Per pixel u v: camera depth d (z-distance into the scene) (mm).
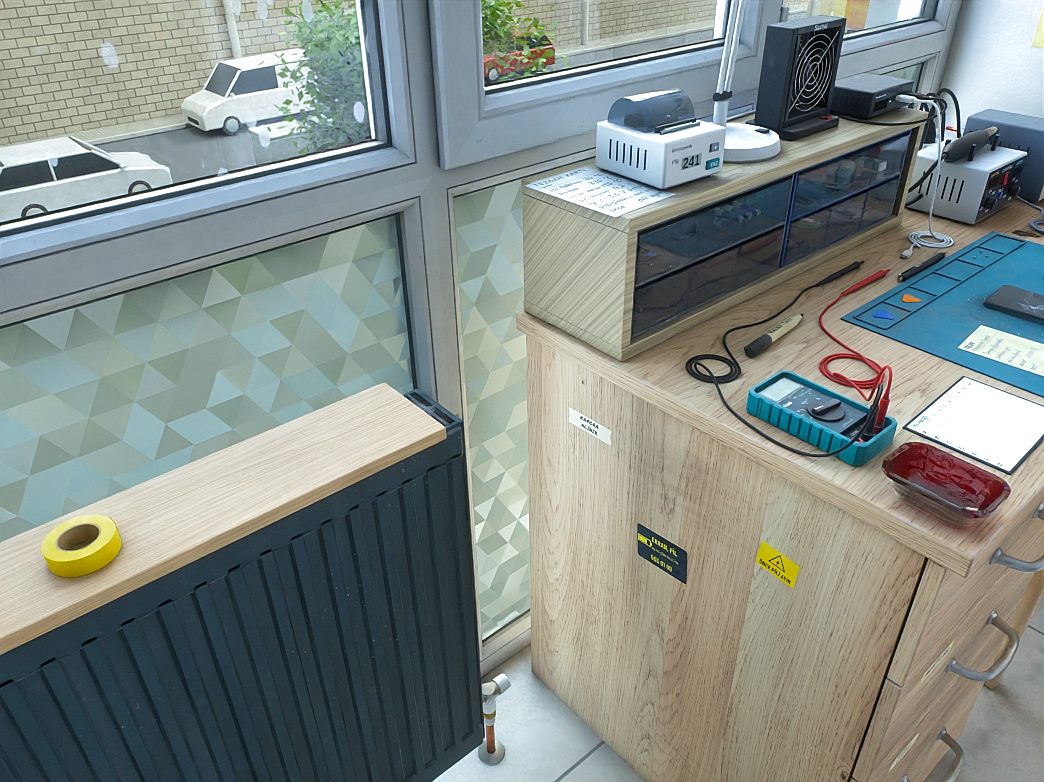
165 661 780
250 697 875
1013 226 1329
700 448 927
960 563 710
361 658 971
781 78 1087
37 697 705
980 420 865
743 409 892
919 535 732
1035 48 1577
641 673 1204
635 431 1007
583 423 1084
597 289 964
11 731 701
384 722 1048
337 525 856
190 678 802
